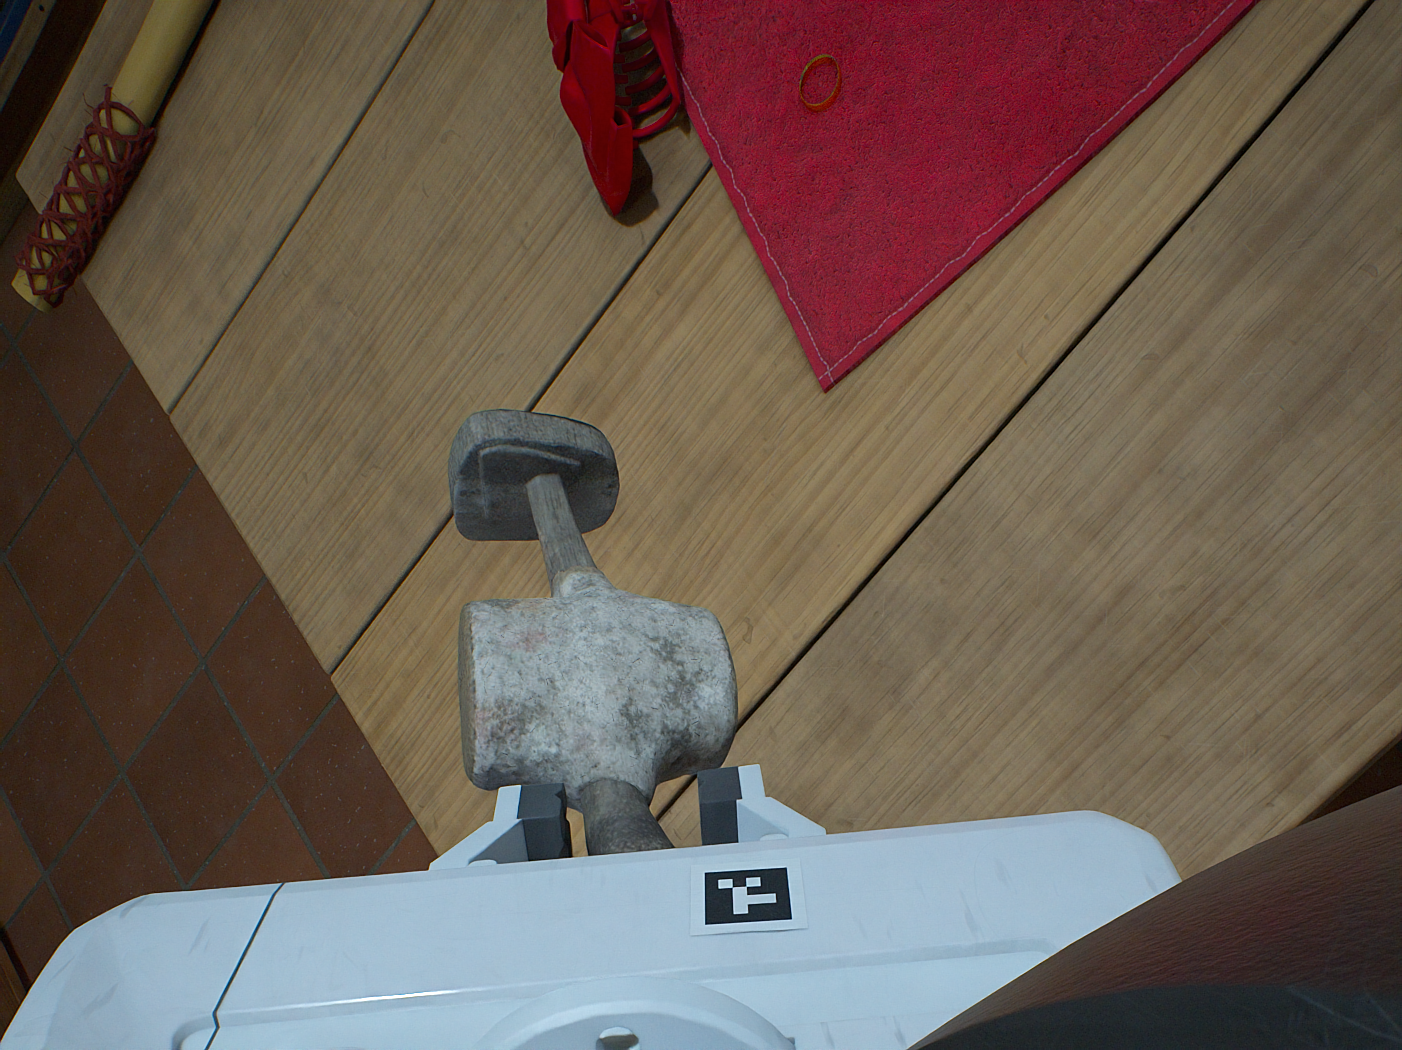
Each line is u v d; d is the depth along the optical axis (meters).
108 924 0.221
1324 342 0.524
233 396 0.786
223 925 0.221
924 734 0.586
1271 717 0.523
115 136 0.806
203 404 0.796
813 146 0.622
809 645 0.617
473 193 0.715
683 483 0.648
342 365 0.750
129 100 0.804
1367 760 0.509
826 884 0.221
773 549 0.624
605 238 0.676
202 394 0.797
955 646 0.582
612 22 0.621
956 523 0.585
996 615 0.574
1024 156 0.577
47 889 2.040
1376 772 1.240
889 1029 0.188
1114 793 0.548
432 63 0.731
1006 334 0.580
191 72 0.811
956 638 0.582
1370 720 0.508
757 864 0.226
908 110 0.602
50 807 2.049
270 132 0.782
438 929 0.217
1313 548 0.521
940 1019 0.190
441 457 0.715
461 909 0.221
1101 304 0.563
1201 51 0.548
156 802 1.950
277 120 0.780
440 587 0.711
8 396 2.134
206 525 1.935
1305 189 0.531
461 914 0.220
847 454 0.610
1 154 2.067
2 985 1.930
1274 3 0.541
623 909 0.218
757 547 0.628
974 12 0.591
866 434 0.606
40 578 2.085
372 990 0.204
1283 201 0.534
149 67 0.799
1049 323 0.572
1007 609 0.572
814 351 0.616
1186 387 0.545
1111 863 0.220
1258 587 0.528
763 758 0.620
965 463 0.586
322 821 1.809
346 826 1.790
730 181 0.641
